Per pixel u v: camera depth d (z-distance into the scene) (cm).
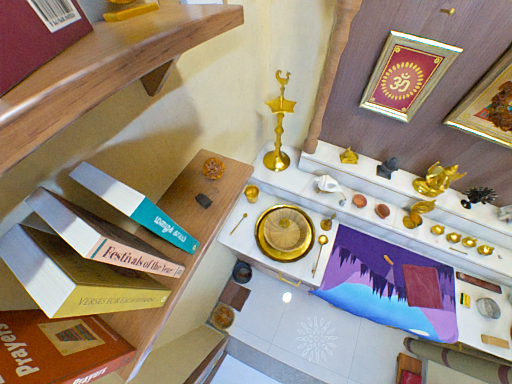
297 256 74.4
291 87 67.4
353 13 34.0
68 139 18.3
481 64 35.3
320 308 124.5
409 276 67.8
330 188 74.7
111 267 20.9
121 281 18.6
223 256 99.6
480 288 63.7
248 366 104.8
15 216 15.6
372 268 70.6
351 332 114.7
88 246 12.6
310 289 98.2
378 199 76.9
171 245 32.0
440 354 81.3
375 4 36.5
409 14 35.1
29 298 18.6
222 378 100.7
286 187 80.4
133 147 27.5
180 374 51.1
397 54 41.9
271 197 90.3
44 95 6.7
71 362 14.9
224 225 82.3
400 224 70.2
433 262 70.6
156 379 43.7
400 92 49.0
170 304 26.6
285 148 93.3
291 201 87.3
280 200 89.3
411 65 42.2
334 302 74.4
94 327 21.9
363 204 74.5
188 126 38.3
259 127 80.0
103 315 25.0
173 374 49.4
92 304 13.9
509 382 51.0
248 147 76.8
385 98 52.6
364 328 115.7
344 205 75.5
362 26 41.3
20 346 13.1
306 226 75.8
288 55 57.5
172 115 32.8
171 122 33.3
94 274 15.9
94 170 18.5
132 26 12.6
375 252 74.3
